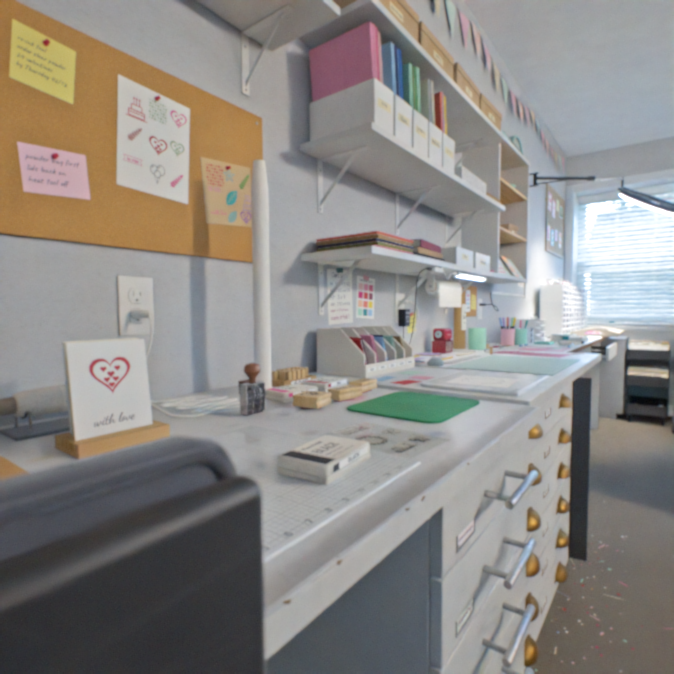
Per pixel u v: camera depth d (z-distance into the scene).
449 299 1.768
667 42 2.439
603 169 4.073
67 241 0.748
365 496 0.403
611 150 4.027
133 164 0.822
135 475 0.134
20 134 0.680
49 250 0.727
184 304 0.933
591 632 1.261
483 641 0.614
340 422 0.688
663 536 1.795
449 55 1.434
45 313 0.725
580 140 3.829
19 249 0.693
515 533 0.742
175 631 0.118
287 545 0.318
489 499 0.623
